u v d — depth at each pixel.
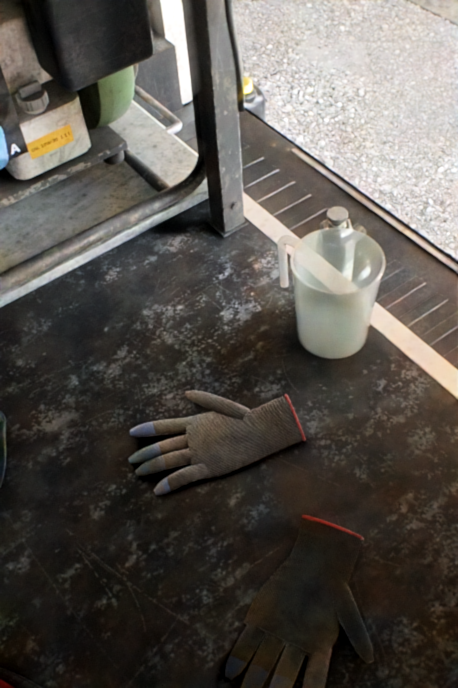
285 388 0.952
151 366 0.990
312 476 0.870
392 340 0.985
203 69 0.935
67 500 0.874
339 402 0.932
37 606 0.797
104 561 0.823
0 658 0.765
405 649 0.741
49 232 1.099
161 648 0.760
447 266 1.268
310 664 0.724
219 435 0.894
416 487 0.851
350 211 1.373
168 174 1.165
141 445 0.914
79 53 0.895
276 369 0.972
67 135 1.071
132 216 1.079
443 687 0.717
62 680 0.747
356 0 2.674
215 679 0.737
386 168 2.067
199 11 0.873
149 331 1.029
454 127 2.159
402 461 0.874
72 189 1.159
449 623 0.754
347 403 0.930
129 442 0.918
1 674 0.721
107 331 1.035
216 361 0.987
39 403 0.966
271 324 1.021
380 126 2.183
